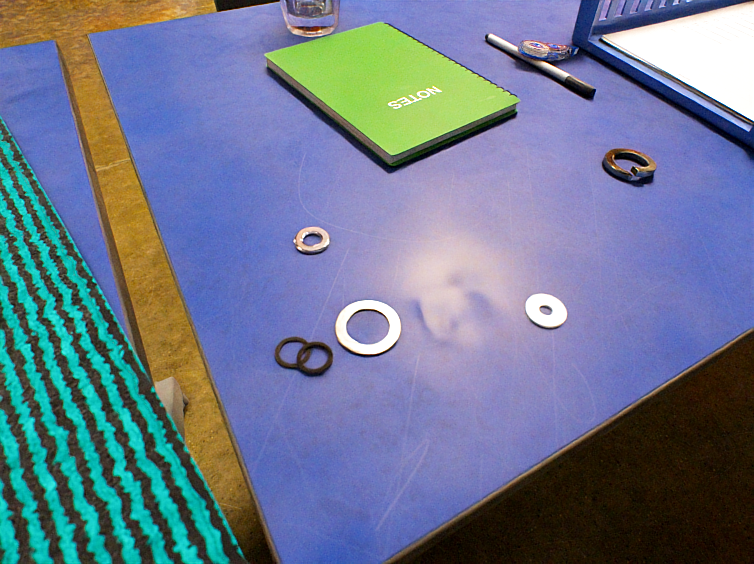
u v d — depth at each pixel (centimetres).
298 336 26.9
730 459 98.9
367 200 34.8
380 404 24.4
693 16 57.4
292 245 31.6
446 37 53.6
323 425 23.6
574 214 34.4
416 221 33.5
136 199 147.0
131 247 133.7
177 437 22.7
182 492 21.1
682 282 30.4
